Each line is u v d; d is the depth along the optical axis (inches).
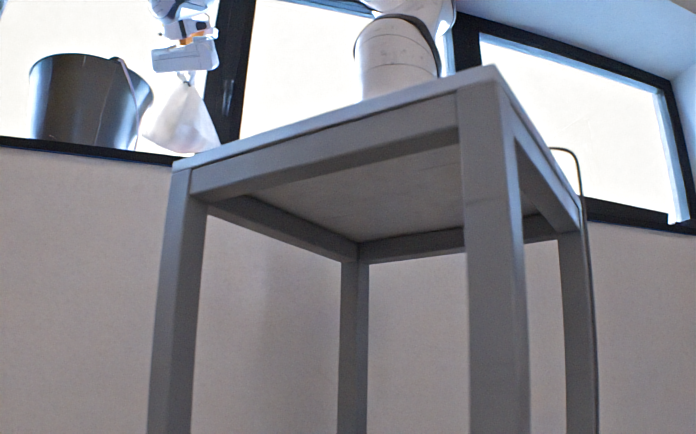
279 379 38.26
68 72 42.17
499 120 15.29
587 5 75.14
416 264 44.31
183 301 21.53
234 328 38.47
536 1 75.65
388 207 27.55
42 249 35.92
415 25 26.52
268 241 41.26
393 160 21.89
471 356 13.78
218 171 21.95
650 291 51.35
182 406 20.41
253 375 37.81
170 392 20.06
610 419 45.30
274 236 28.58
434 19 28.23
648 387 47.71
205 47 52.11
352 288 33.27
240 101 62.86
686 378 49.64
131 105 45.97
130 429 34.05
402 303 42.89
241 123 62.07
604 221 51.28
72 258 36.44
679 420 47.78
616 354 47.65
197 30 52.54
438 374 41.90
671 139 88.24
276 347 38.93
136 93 46.39
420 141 17.23
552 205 22.79
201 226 23.09
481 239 14.59
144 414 34.68
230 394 36.90
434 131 16.58
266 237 41.31
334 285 41.71
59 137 41.25
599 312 48.47
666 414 47.47
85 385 34.04
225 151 21.96
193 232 22.65
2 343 33.00
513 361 13.09
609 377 46.63
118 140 44.86
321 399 38.67
